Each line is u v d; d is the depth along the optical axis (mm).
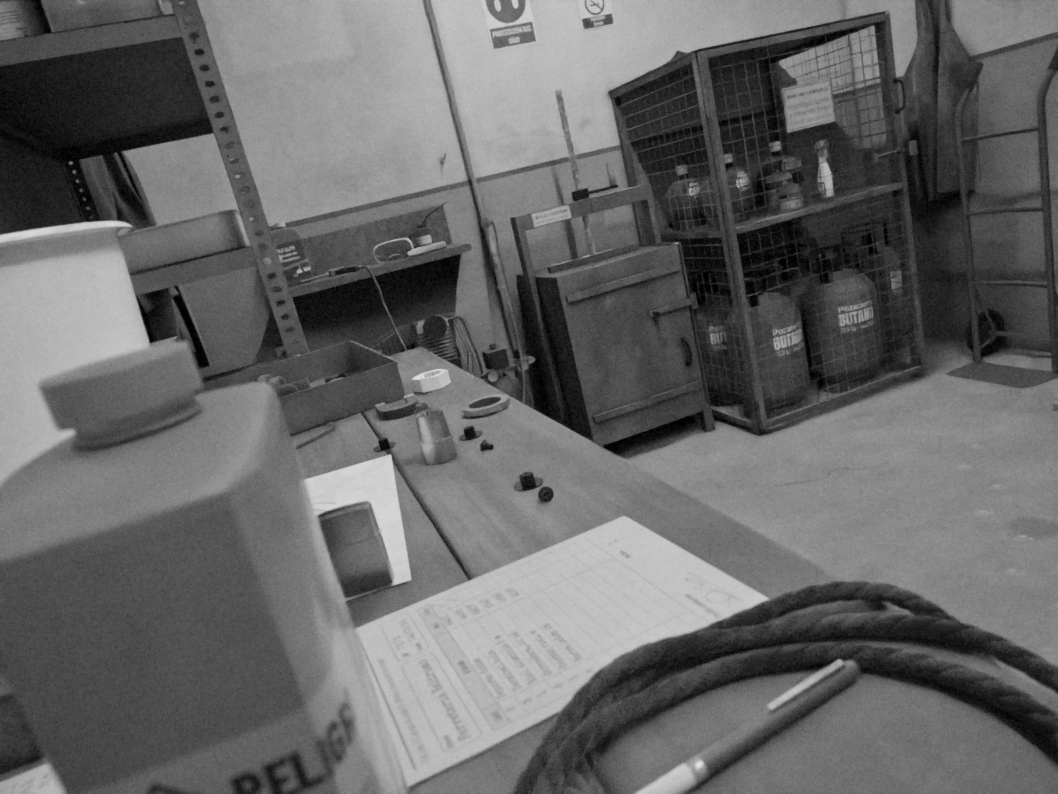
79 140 2051
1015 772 255
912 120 3367
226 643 157
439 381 1018
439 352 2967
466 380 1033
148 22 1245
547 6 3150
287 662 163
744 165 3572
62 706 150
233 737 161
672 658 345
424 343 2921
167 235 1345
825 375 3050
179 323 2566
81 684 150
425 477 687
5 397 487
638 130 3190
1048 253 2777
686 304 3026
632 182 3372
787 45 3184
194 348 2614
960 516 2106
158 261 1347
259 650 160
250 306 2977
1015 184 3074
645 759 299
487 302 3283
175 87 1732
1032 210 2801
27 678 148
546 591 439
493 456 698
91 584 147
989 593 1761
